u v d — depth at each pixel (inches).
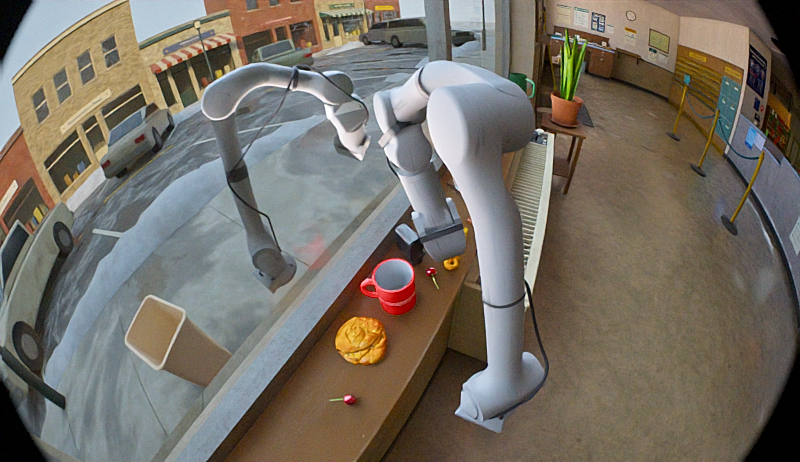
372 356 17.68
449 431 32.19
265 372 15.78
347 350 17.97
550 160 41.18
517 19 53.80
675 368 26.01
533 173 38.85
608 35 181.34
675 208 57.96
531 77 63.64
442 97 7.02
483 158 7.26
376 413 14.93
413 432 32.81
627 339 35.62
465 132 6.71
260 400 14.56
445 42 24.66
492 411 10.48
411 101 11.65
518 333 9.70
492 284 9.15
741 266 30.91
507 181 37.70
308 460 12.21
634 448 18.98
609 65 193.33
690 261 42.26
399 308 19.95
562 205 66.90
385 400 15.62
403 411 25.84
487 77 7.32
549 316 44.28
